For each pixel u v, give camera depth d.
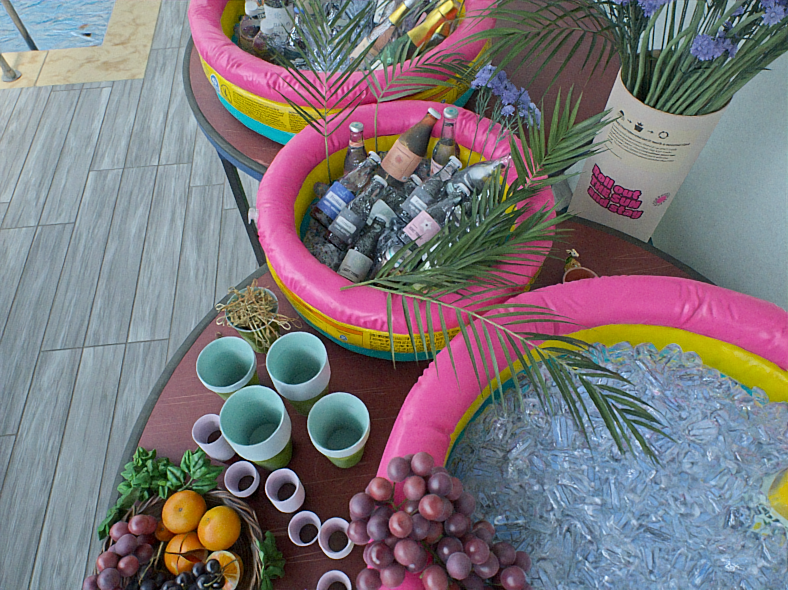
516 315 0.845
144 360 1.915
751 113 1.252
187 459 0.894
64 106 2.681
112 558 0.809
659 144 1.111
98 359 1.920
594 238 1.245
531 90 1.538
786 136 1.158
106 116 2.636
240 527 0.866
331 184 1.207
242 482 0.930
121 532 0.842
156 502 0.895
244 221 1.779
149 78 2.795
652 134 1.100
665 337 0.949
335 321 0.981
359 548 0.896
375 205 1.175
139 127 2.589
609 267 1.200
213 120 1.484
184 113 2.642
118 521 0.879
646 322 0.912
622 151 1.169
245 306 0.999
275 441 0.830
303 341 0.929
